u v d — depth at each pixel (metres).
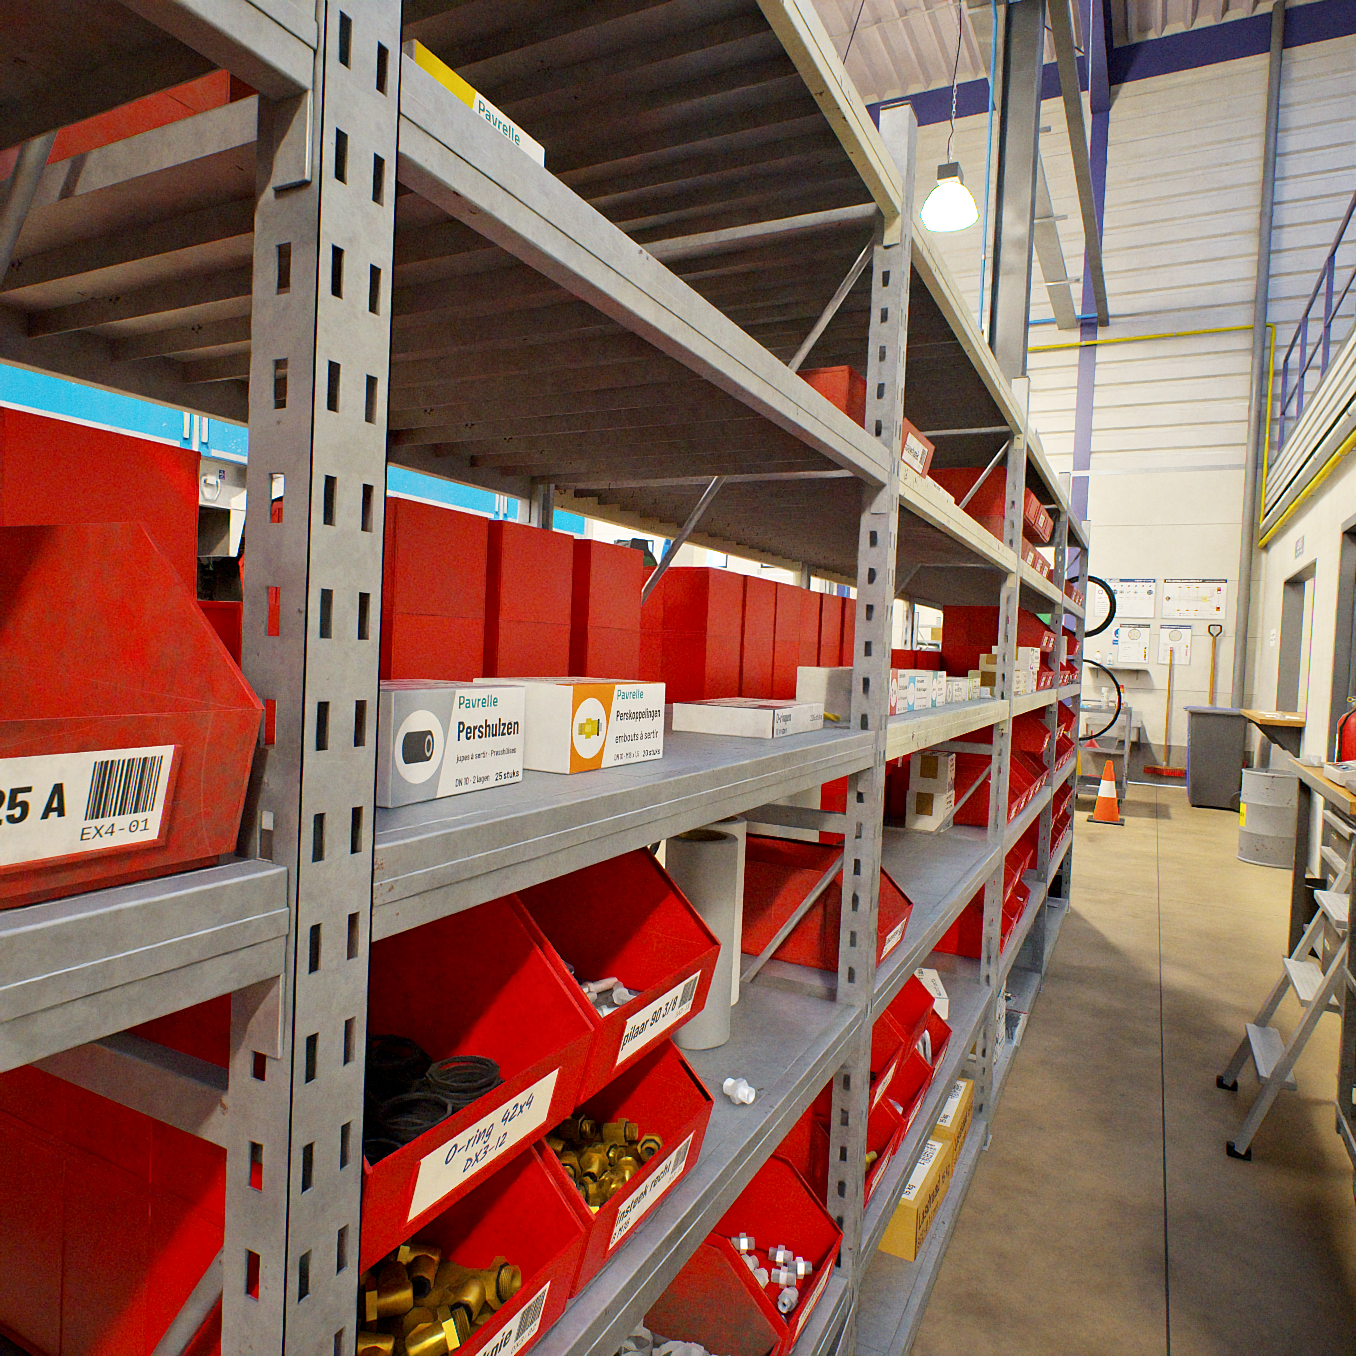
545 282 0.672
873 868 1.272
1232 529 9.843
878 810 1.280
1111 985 3.750
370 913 0.444
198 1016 0.524
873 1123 1.585
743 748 0.969
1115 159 10.341
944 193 7.956
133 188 0.588
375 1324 0.621
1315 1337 1.809
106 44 0.442
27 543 0.467
